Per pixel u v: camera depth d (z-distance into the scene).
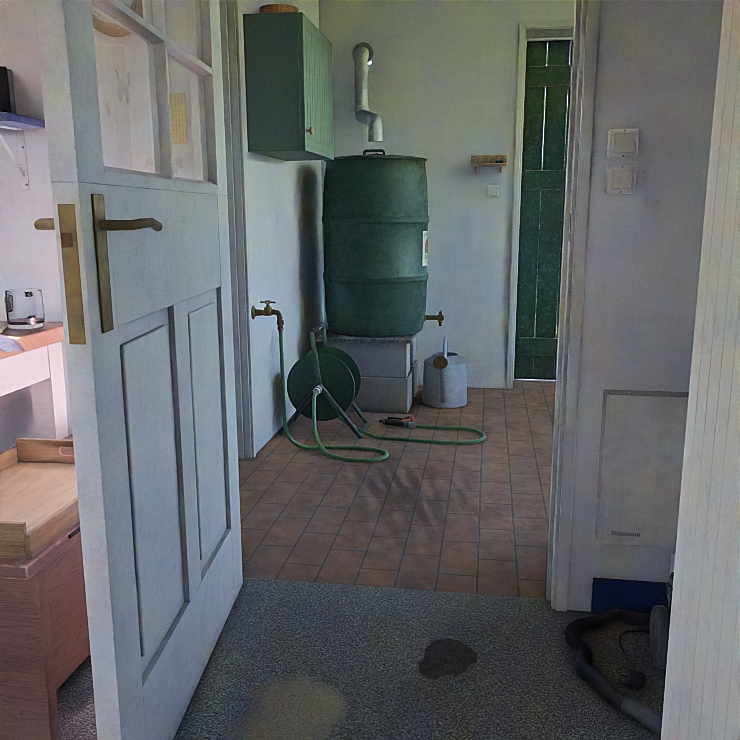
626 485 1.855
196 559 1.681
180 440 1.561
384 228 3.818
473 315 4.503
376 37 4.271
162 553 1.463
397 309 3.924
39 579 1.363
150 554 1.395
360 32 4.279
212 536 1.839
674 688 1.222
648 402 1.807
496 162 4.251
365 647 1.856
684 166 1.766
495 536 2.487
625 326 1.859
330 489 2.911
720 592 1.001
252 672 1.758
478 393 4.441
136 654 1.311
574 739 1.535
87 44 1.095
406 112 4.328
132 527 1.321
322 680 1.727
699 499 1.108
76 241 1.082
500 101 4.240
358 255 3.856
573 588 2.015
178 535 1.588
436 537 2.480
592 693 1.680
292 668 1.772
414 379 4.320
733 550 0.954
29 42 1.941
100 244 1.133
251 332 3.191
